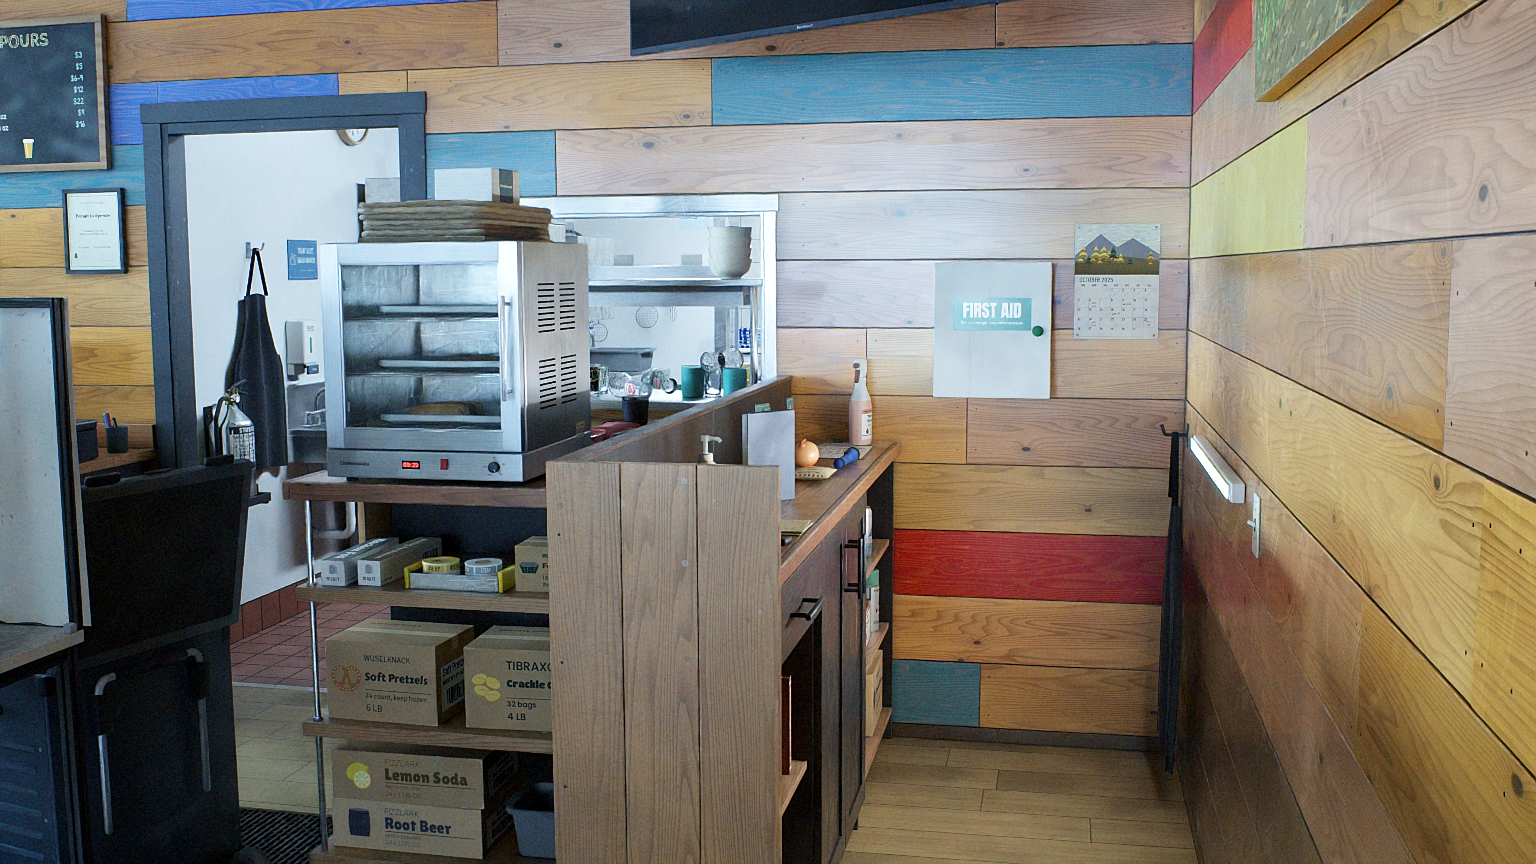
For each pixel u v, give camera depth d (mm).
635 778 2642
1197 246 4171
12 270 5288
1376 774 1701
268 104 4991
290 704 5172
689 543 2569
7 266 5292
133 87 5101
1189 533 4269
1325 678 2048
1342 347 1979
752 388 4186
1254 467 2867
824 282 4672
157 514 3190
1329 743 2008
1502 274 1248
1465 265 1367
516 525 3858
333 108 4943
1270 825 2525
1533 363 1161
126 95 5110
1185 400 4486
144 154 5112
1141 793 4259
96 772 3169
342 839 3584
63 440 2825
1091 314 4508
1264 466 2726
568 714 2655
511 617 3892
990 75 4492
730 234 4801
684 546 2572
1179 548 4080
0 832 3154
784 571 2746
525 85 4803
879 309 4646
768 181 4673
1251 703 2820
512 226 3553
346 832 3579
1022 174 4507
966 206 4553
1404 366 1614
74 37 5103
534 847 3510
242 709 5110
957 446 4645
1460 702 1352
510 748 3396
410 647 3464
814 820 3252
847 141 4607
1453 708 1376
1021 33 4458
